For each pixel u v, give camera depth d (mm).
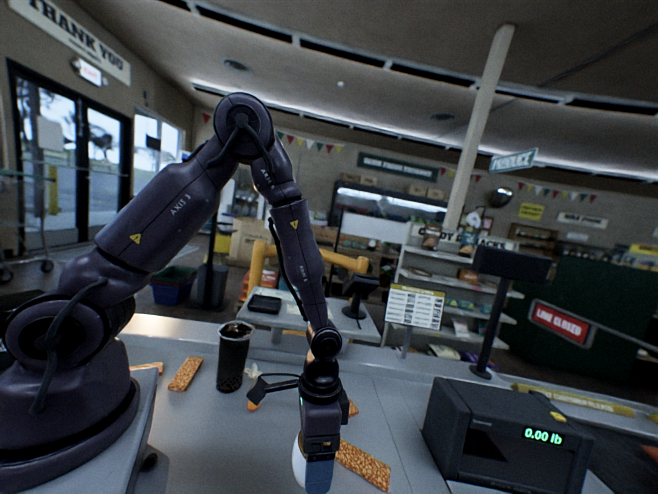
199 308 2920
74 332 294
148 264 313
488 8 2426
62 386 300
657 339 3496
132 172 5185
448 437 581
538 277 889
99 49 4212
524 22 2529
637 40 2661
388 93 4210
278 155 325
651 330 3546
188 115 6973
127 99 4840
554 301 3165
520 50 2865
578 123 4277
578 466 593
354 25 2874
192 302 3021
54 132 3800
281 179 333
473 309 2453
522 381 1034
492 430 571
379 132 5981
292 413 652
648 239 8686
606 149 5174
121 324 337
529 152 4602
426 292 890
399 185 7908
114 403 341
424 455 620
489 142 5603
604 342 3284
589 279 3143
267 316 765
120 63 4604
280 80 4532
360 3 2582
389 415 711
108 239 298
